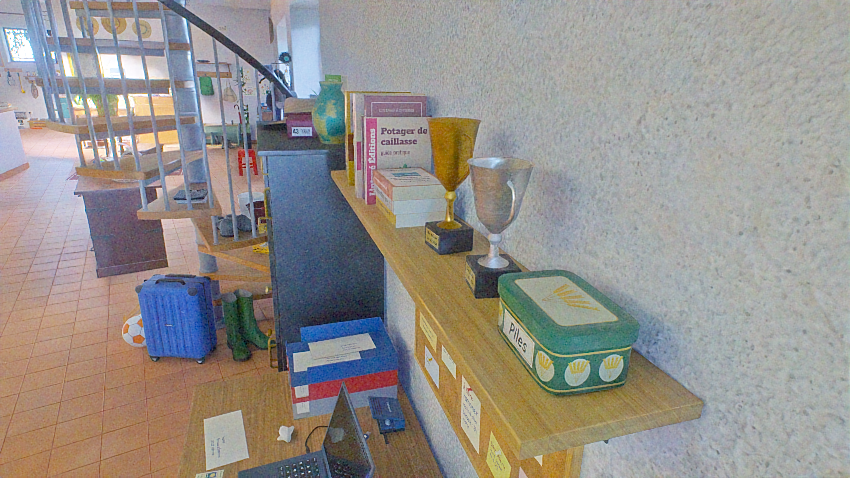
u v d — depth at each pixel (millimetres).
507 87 875
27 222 5639
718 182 486
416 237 985
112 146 2481
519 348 569
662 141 548
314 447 1449
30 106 12719
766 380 456
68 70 9937
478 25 968
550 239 779
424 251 912
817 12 394
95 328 3491
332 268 1825
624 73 596
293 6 5485
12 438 2494
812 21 398
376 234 997
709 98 489
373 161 1175
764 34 434
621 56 599
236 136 11235
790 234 425
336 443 1310
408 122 1172
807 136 406
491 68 928
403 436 1500
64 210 6106
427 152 1211
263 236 2892
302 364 1620
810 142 405
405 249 919
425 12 1255
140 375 2987
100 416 2647
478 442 1094
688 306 532
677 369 554
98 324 3544
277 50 9095
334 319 1895
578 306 551
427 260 870
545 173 778
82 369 3036
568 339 490
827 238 398
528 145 821
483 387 529
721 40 472
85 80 2699
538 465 844
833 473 410
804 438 429
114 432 2537
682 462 560
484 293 727
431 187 1035
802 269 418
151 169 2564
